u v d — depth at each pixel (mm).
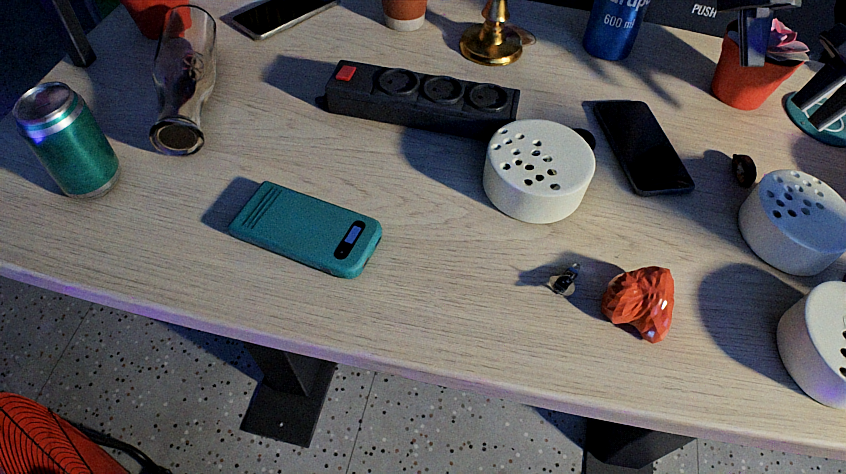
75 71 627
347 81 568
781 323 446
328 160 550
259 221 476
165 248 473
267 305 444
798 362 413
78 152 450
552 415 1339
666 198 541
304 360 1216
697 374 424
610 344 438
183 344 1403
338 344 426
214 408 1304
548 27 726
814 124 516
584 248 497
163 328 1427
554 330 443
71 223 485
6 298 1447
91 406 1280
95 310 1446
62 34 589
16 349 1354
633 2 609
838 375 379
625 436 1135
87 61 627
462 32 706
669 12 1887
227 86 616
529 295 463
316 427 1292
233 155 548
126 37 674
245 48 663
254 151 553
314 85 623
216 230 488
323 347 427
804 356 405
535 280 473
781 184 499
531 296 462
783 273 491
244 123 578
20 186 510
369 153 559
